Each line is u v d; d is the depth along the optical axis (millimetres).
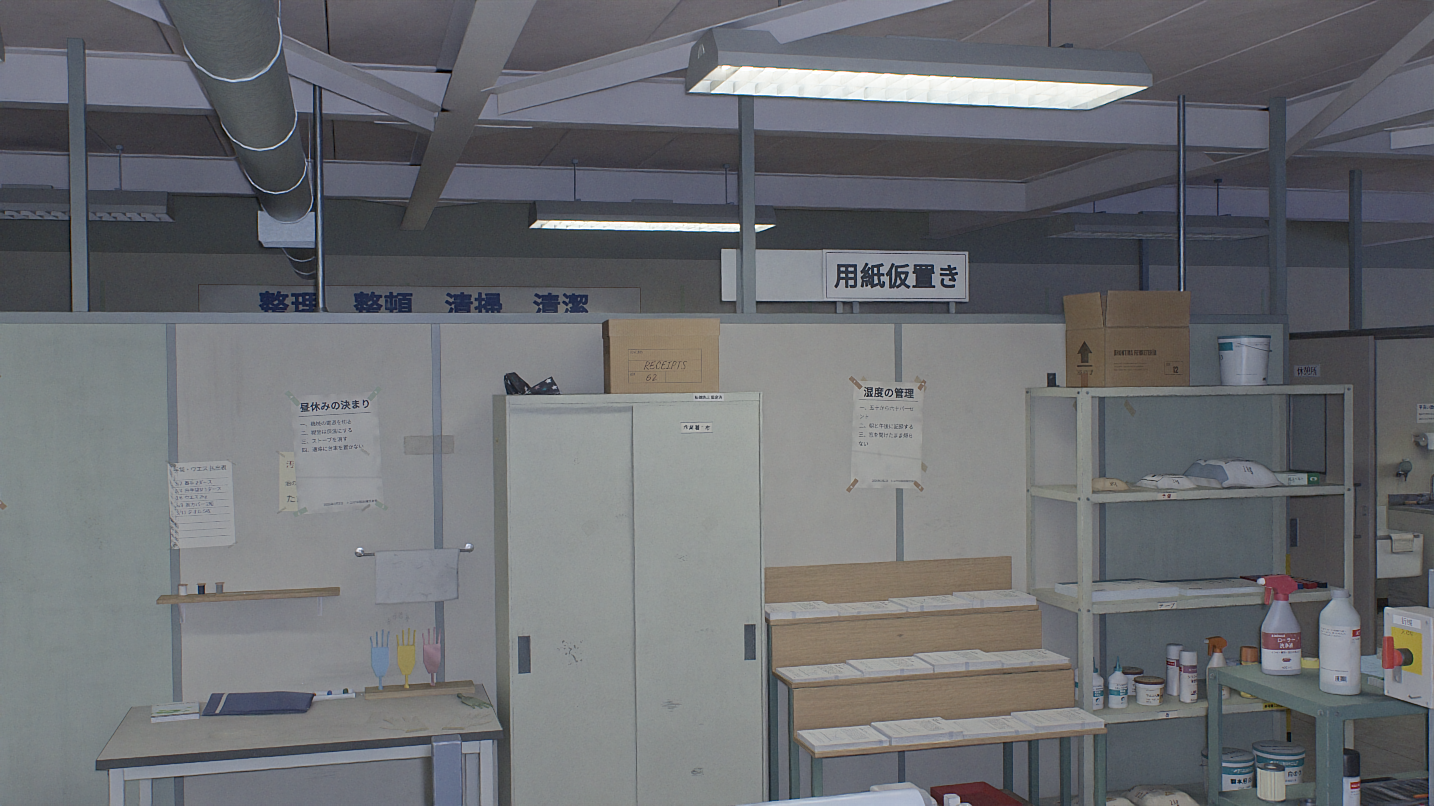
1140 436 5721
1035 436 5598
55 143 6689
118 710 4727
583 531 4702
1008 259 9914
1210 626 5821
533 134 6582
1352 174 8009
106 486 4706
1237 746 5864
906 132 5692
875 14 3472
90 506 4694
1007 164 7670
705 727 4802
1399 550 10247
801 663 5050
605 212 7218
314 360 4874
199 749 4168
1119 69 3946
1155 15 4521
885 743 4650
